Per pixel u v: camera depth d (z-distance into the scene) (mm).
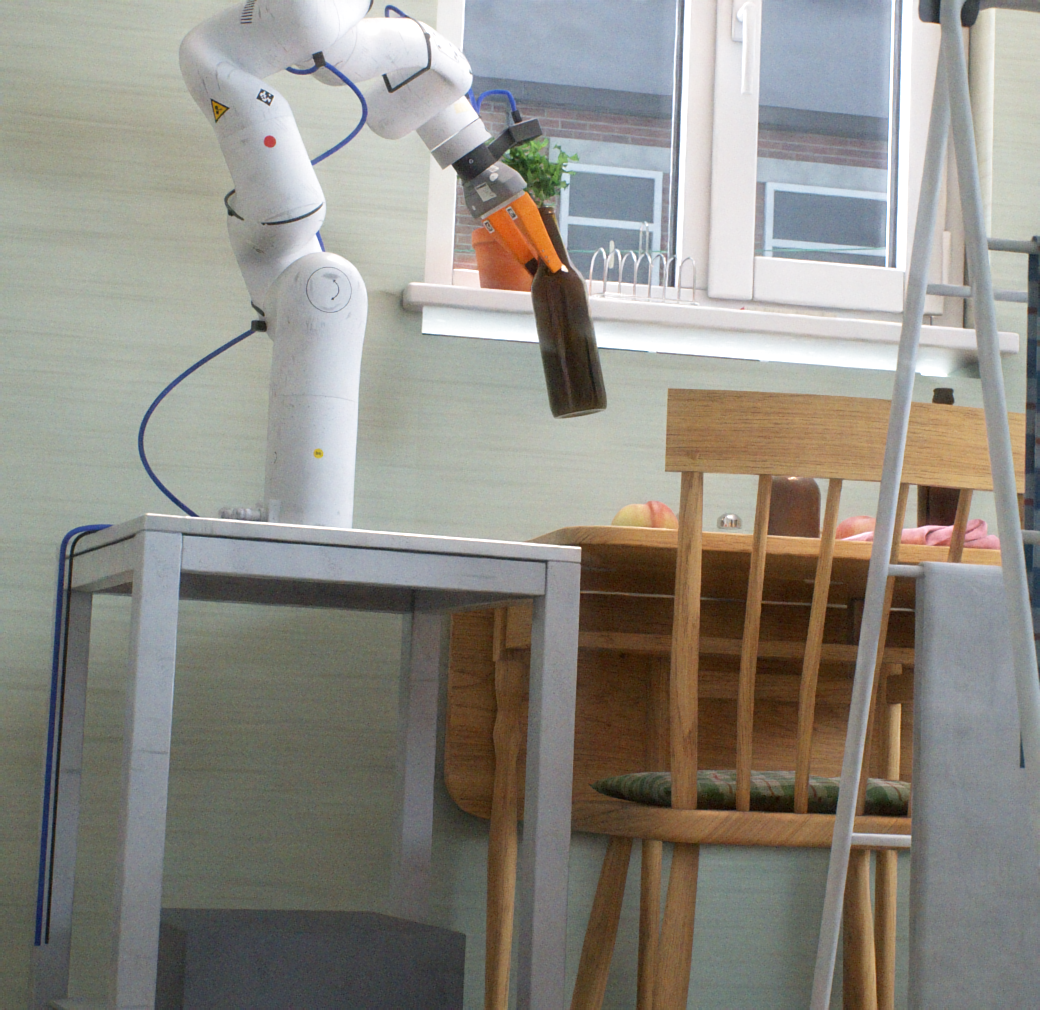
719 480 3176
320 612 3043
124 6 3070
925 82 3369
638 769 3061
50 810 2550
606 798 3048
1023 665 1332
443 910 3038
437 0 3161
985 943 1609
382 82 2859
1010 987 1609
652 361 3173
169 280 3046
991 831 1618
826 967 1677
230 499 3033
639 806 2384
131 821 2171
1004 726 1628
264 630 3026
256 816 2999
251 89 2484
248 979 2270
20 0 3042
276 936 2284
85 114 3045
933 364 3350
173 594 2205
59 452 2993
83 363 3011
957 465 2305
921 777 1611
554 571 2352
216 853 2984
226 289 3060
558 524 3123
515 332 3237
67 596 2393
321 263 2472
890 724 2868
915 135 3357
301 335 2467
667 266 3226
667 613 3091
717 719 3091
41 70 3038
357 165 3114
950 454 2304
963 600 1630
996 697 1629
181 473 3024
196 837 2981
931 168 1571
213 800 2990
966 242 1448
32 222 3016
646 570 2717
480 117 2974
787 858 3142
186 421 3032
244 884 2987
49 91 3038
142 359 3028
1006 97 3325
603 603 3074
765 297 3284
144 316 3034
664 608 3091
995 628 1633
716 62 3314
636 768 3061
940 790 1613
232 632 3017
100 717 2970
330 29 2517
